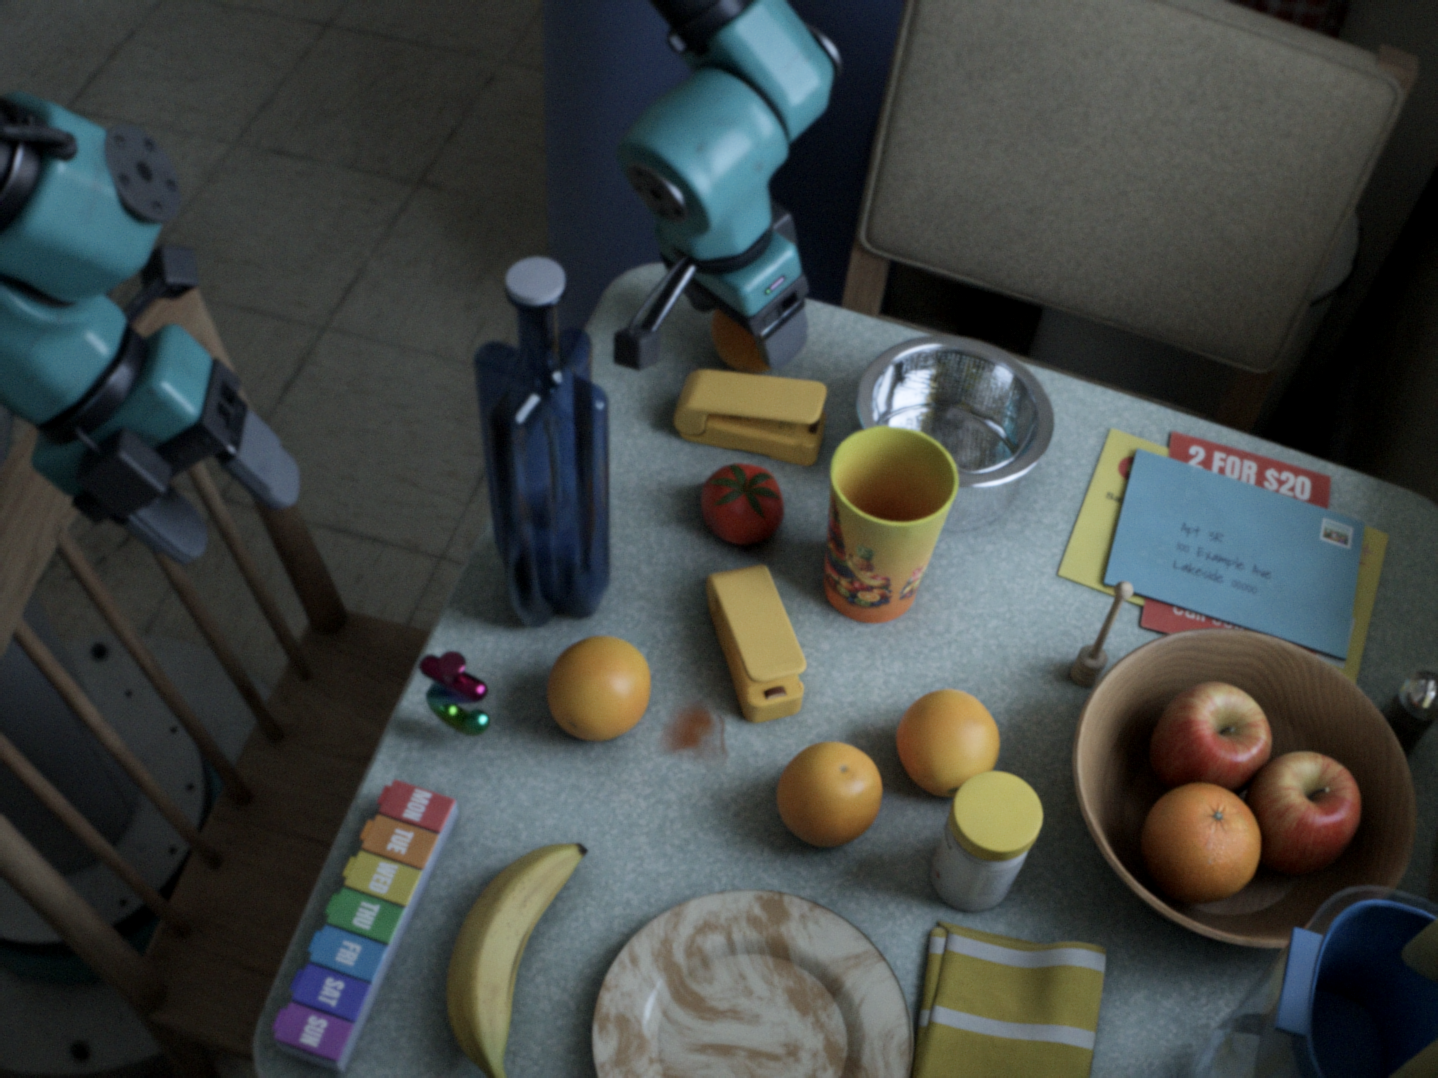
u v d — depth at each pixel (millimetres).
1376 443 1857
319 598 1300
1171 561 1174
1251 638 1079
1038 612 1142
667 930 980
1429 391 1674
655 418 1141
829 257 1814
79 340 670
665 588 1089
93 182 591
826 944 999
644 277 1191
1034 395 1131
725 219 963
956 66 1288
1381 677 1183
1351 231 1622
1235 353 1501
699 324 1183
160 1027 1222
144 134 627
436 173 2143
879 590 1069
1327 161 1303
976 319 2220
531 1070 947
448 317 2048
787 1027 985
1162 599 1158
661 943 977
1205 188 1351
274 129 2124
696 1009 977
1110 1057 1025
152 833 1561
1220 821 1007
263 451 779
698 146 913
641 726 1046
